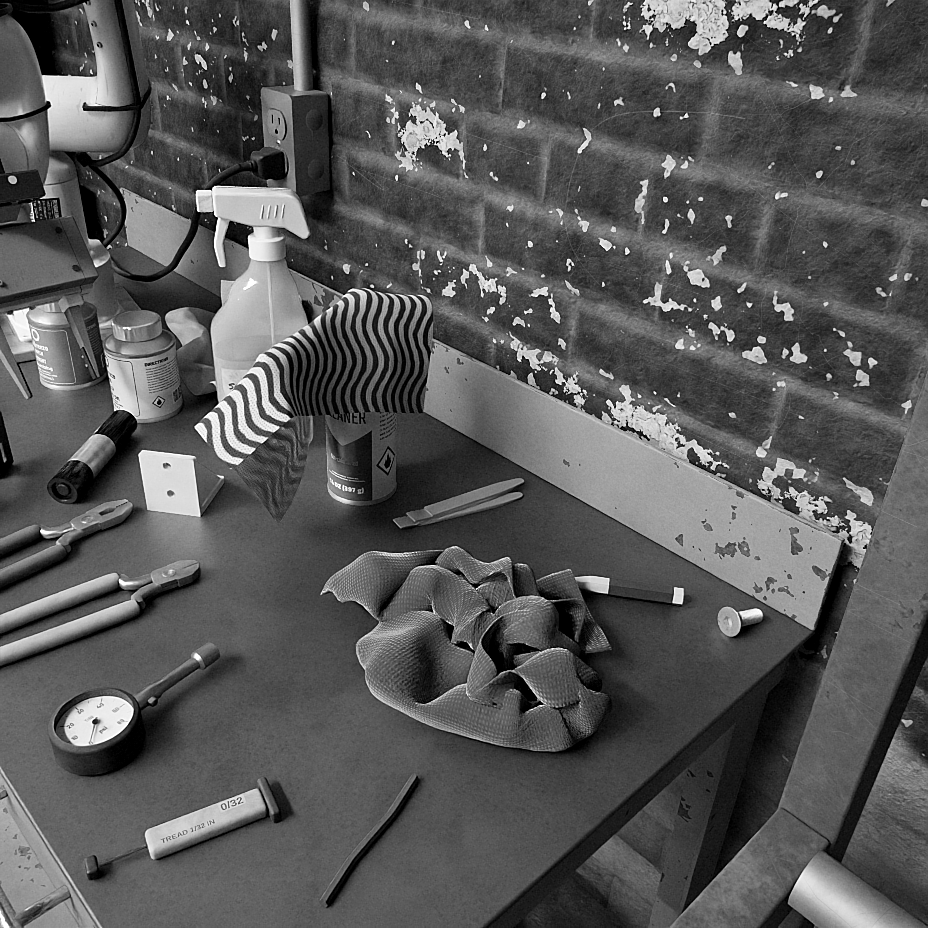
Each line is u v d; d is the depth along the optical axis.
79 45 1.373
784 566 0.728
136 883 0.519
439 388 0.975
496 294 0.898
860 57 0.582
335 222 1.050
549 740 0.600
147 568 0.758
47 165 0.906
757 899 0.534
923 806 0.733
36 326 0.981
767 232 0.669
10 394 1.002
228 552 0.782
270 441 0.733
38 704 0.628
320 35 0.959
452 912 0.513
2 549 0.757
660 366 0.780
